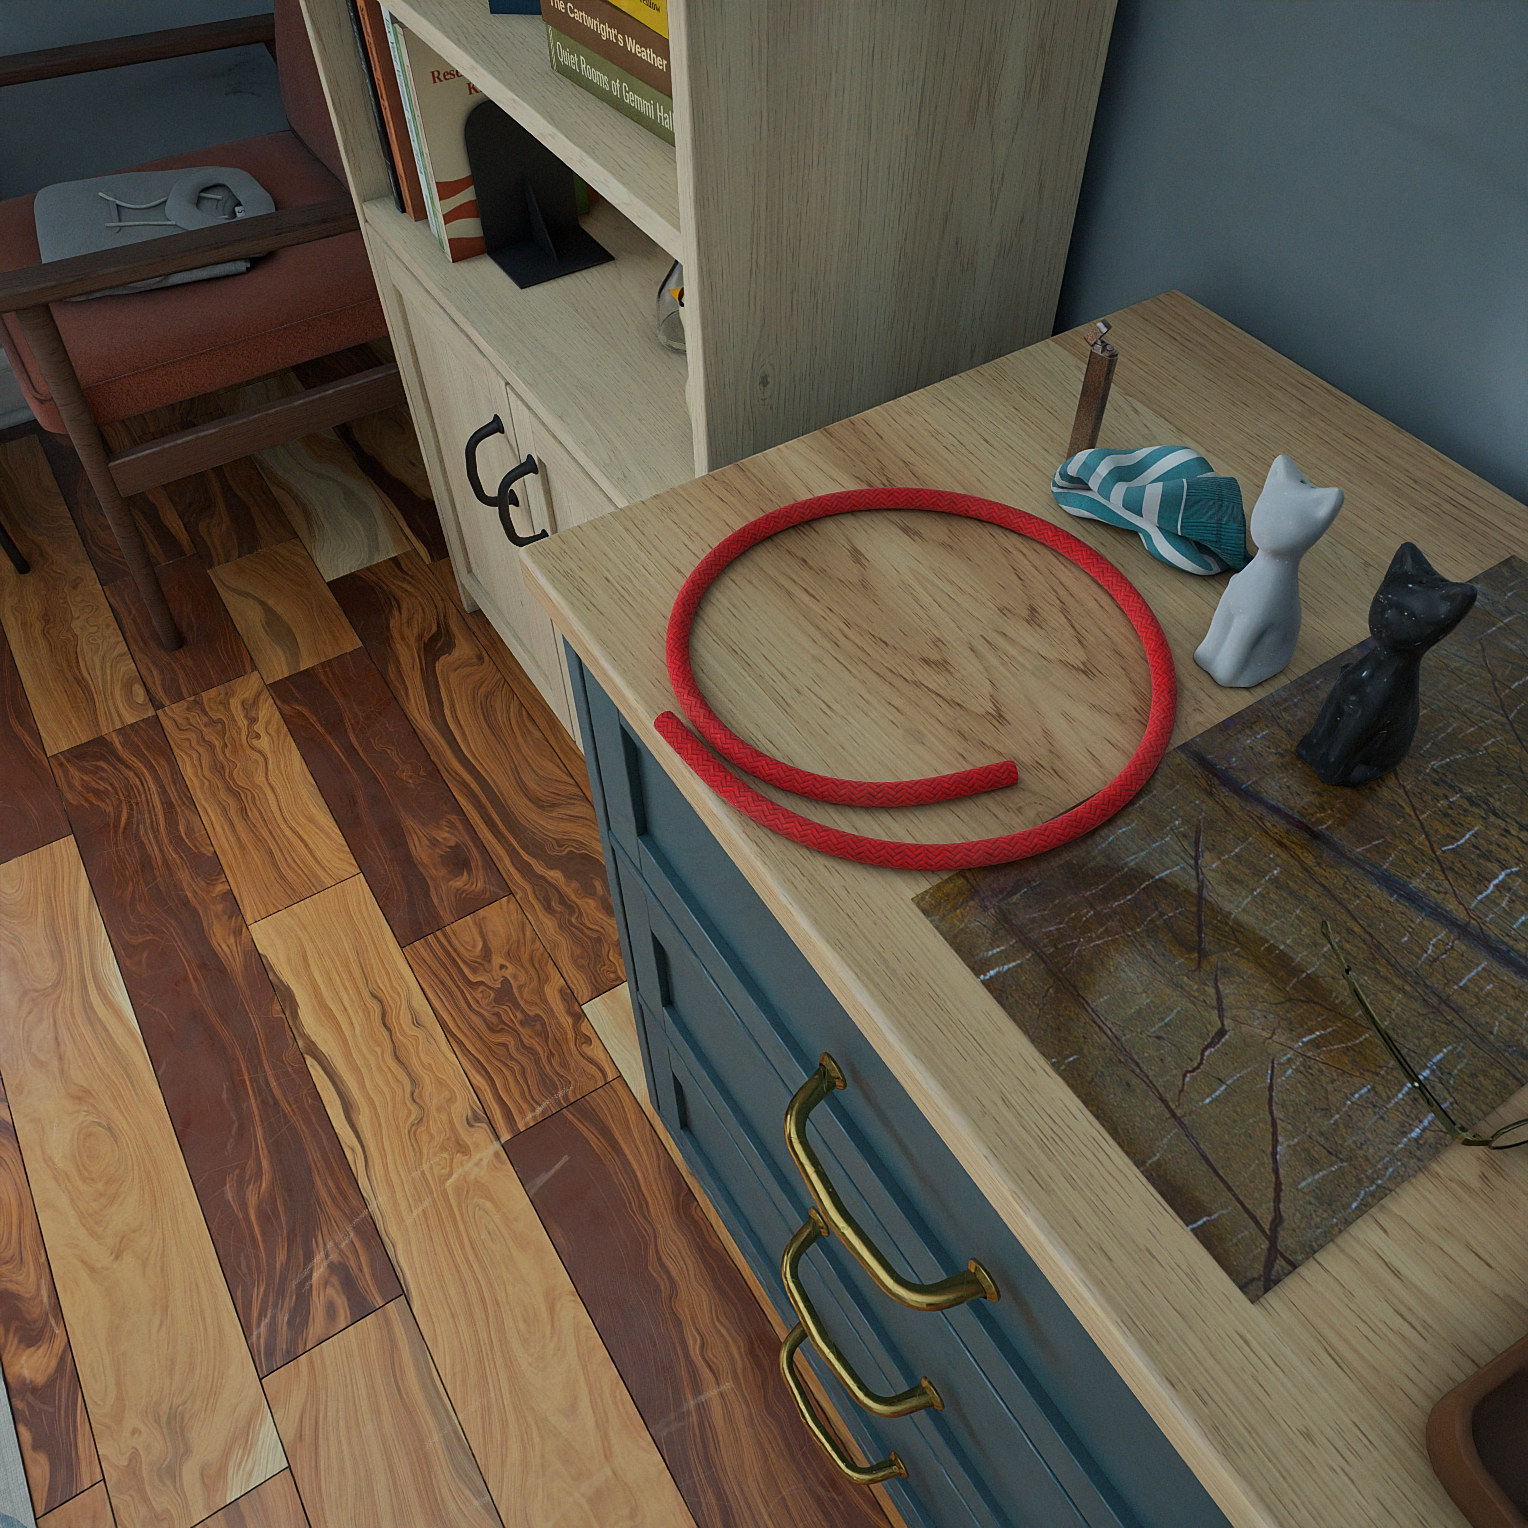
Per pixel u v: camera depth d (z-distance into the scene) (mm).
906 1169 609
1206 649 600
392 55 1187
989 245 855
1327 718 546
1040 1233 435
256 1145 1338
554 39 875
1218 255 832
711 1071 918
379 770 1672
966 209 821
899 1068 487
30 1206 1297
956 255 844
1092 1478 548
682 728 569
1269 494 537
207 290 1671
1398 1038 479
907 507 682
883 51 705
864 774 566
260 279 1679
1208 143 801
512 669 1791
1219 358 779
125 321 1609
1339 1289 421
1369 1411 397
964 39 730
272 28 1922
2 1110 1365
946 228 822
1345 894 522
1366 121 704
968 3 714
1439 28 649
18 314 1408
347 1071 1393
